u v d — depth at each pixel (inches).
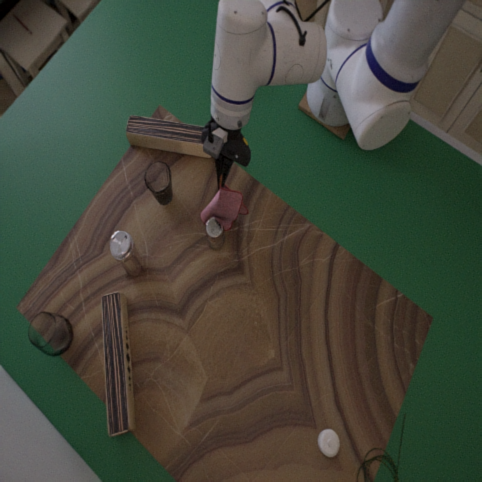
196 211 44.57
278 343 39.62
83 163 46.90
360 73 36.08
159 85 50.57
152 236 43.64
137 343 39.80
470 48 67.64
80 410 37.79
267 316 40.54
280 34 27.76
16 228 44.22
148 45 52.82
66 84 50.85
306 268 42.17
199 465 36.06
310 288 41.44
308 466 35.91
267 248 42.98
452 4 28.28
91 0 77.88
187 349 39.54
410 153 46.72
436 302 40.78
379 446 36.37
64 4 77.81
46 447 32.60
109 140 47.92
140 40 53.14
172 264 42.53
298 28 28.18
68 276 42.23
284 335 39.87
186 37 53.19
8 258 43.04
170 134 45.33
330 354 39.18
